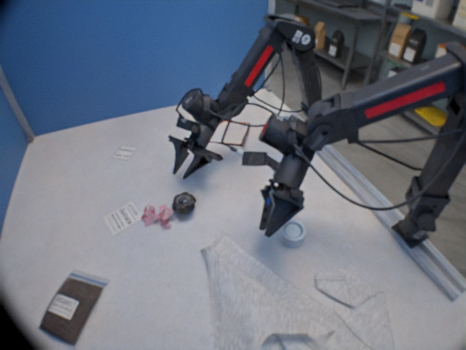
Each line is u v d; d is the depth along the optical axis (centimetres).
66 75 84.1
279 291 52.0
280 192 45.3
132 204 68.4
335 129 43.4
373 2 278.5
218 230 63.3
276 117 47.5
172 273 54.5
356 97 41.7
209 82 109.8
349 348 43.6
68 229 61.4
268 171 79.8
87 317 46.0
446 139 42.0
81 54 82.5
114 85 93.8
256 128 97.7
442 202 48.3
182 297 50.7
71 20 75.1
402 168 190.7
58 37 76.2
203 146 68.0
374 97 39.1
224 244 60.2
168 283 52.8
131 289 51.3
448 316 46.9
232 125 98.9
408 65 223.5
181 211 62.8
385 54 243.5
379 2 273.5
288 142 46.5
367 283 52.9
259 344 43.4
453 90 35.2
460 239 142.3
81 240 59.3
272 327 46.1
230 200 70.6
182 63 100.0
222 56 105.2
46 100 85.7
